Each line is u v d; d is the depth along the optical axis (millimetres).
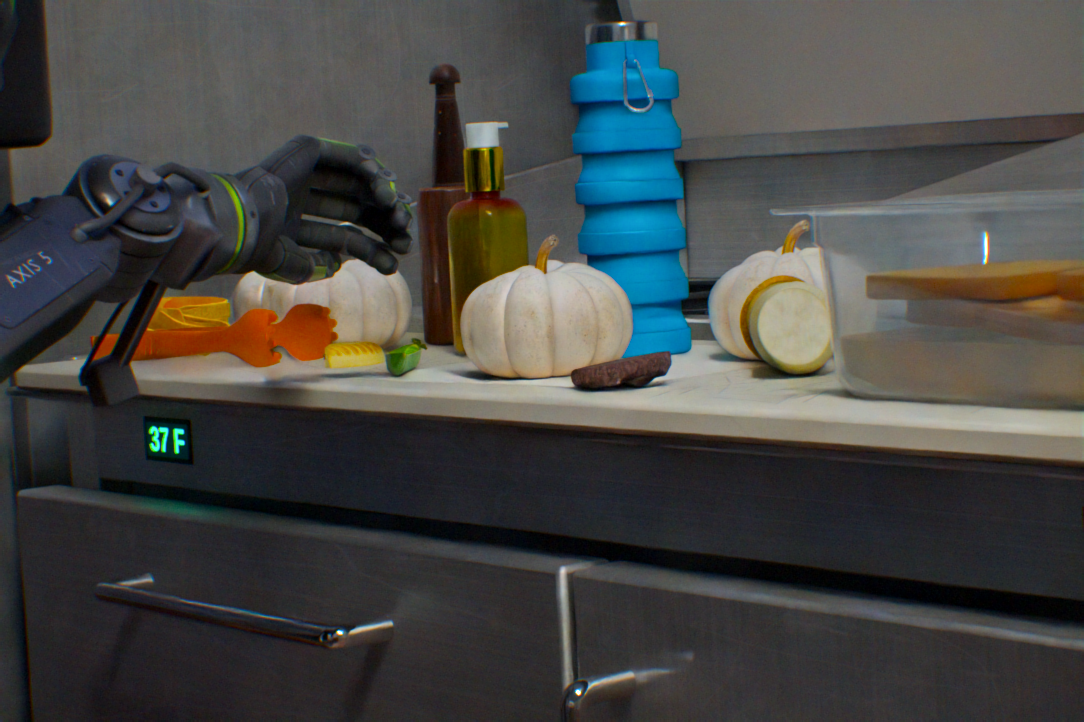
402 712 1553
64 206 1311
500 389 1465
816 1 2117
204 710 1744
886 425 1193
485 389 1471
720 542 1386
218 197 1385
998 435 1139
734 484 1372
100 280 1290
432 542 1542
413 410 1498
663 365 1415
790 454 1261
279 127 2173
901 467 1273
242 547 1685
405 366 1596
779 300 1420
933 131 2074
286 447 1727
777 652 1281
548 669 1433
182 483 1844
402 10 2256
